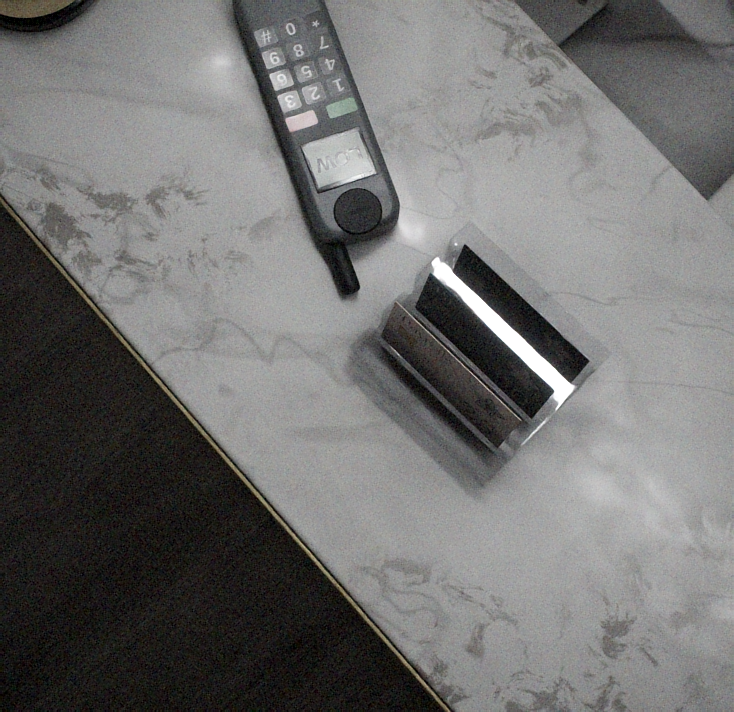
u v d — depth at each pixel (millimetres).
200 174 851
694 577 810
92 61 864
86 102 859
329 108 835
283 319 835
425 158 855
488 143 858
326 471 819
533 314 780
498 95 864
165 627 1882
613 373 832
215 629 1883
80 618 1883
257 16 846
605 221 850
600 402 829
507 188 853
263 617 1886
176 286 838
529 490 818
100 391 1941
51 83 861
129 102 859
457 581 808
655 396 830
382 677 1874
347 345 833
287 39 843
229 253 842
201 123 858
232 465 823
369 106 861
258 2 847
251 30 844
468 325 790
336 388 828
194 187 850
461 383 787
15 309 1961
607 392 830
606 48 1084
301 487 817
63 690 1864
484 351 799
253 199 849
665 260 846
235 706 1864
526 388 792
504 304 799
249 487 821
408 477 819
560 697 797
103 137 855
